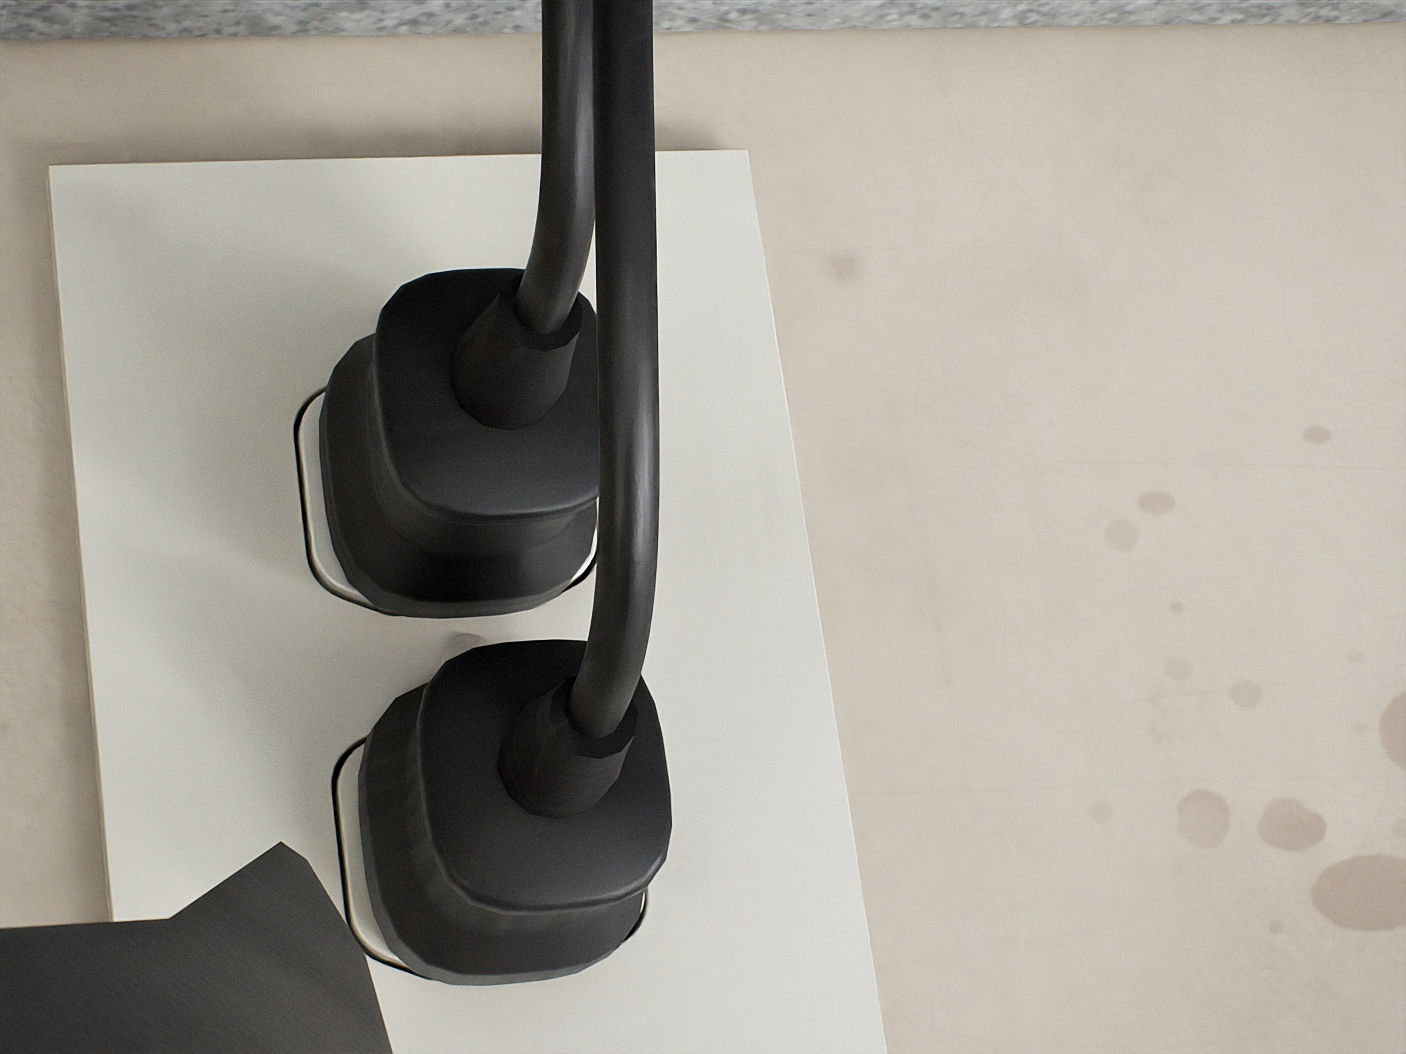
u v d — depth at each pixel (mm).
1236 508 396
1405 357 409
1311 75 419
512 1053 348
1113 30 414
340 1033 109
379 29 385
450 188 380
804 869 363
